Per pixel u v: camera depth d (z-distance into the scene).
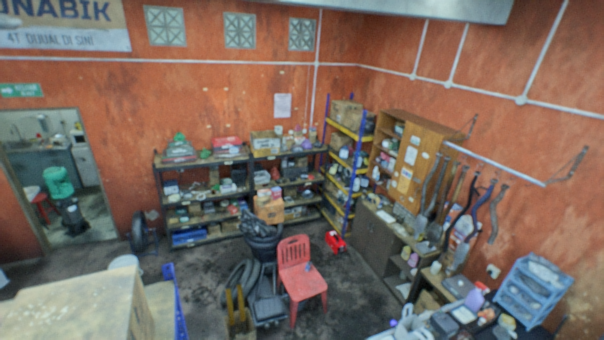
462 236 2.621
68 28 2.007
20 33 2.614
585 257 1.920
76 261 3.617
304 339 2.864
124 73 3.073
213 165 3.488
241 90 3.651
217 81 3.485
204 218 3.882
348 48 3.958
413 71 3.134
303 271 3.152
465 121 2.624
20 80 2.769
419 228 2.852
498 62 2.288
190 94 3.434
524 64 2.117
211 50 3.300
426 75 2.975
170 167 3.288
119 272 0.726
